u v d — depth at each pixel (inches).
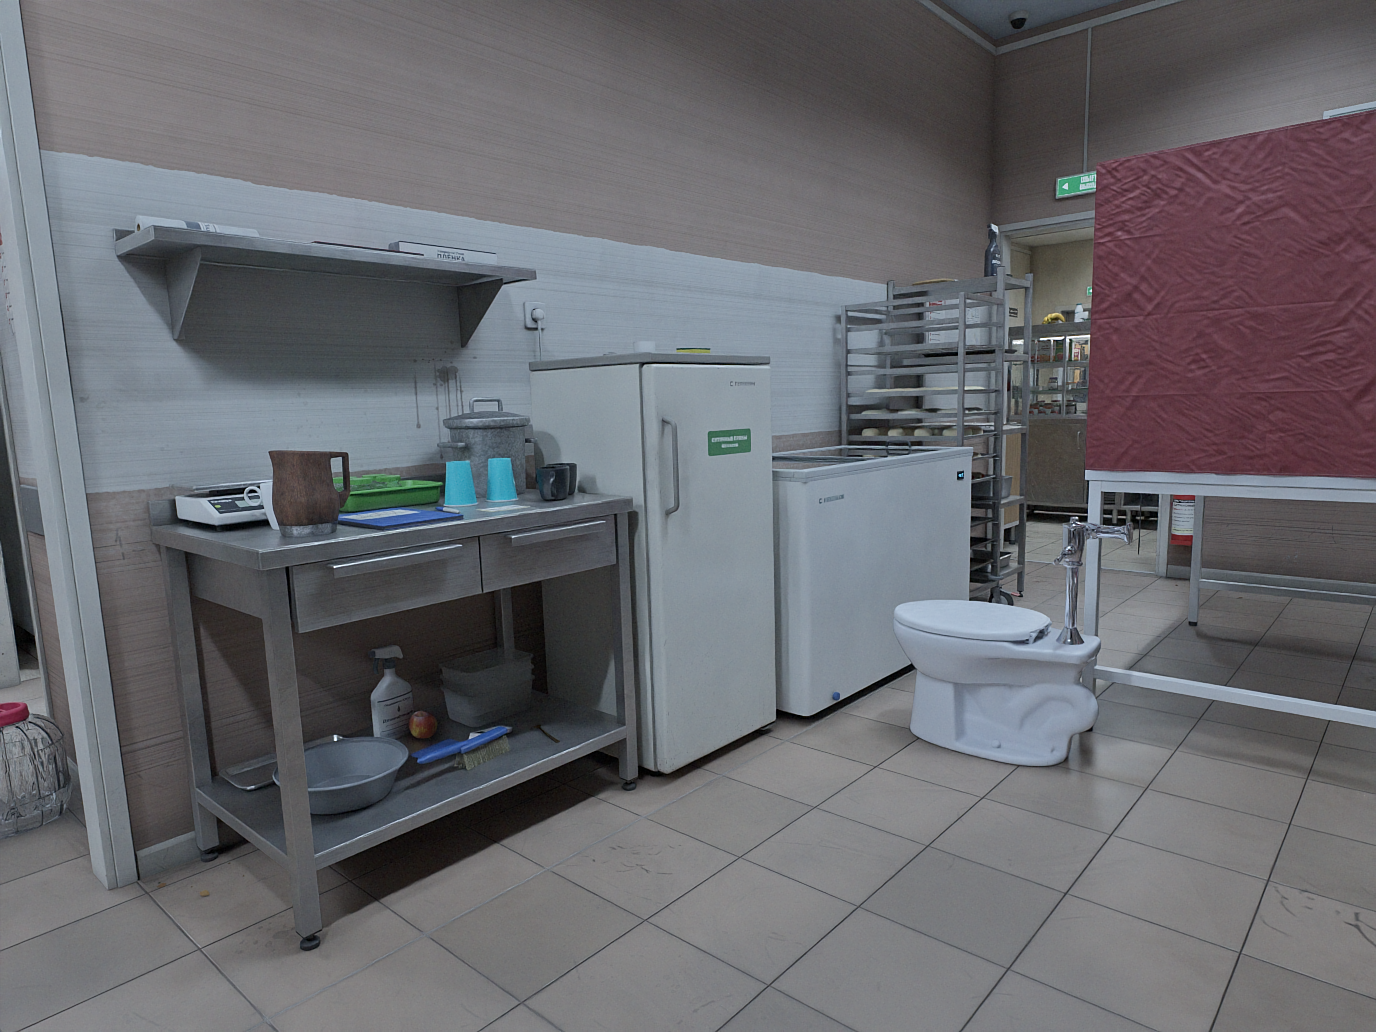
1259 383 92.76
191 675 82.09
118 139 76.28
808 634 112.77
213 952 70.38
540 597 116.07
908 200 182.70
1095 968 65.17
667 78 126.52
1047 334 276.74
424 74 97.68
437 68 98.82
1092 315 102.88
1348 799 90.27
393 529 73.02
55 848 88.28
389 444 97.92
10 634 141.99
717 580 101.73
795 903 74.73
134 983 66.82
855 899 75.05
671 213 129.31
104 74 75.15
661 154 126.79
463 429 95.13
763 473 106.92
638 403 93.06
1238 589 151.81
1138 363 100.10
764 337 148.79
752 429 104.57
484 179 104.60
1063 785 95.45
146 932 73.40
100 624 77.66
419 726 92.76
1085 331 269.06
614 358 94.49
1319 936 68.12
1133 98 190.57
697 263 134.49
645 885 78.22
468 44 101.57
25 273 72.03
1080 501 276.15
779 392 153.29
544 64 109.93
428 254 94.81
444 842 87.08
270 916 75.18
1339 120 85.56
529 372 111.85
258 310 86.21
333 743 85.27
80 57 73.78
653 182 126.00
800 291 155.75
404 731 94.59
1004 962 66.17
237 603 74.95
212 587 78.45
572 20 112.72
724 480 101.29
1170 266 96.88
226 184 83.13
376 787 77.78
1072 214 201.55
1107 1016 60.15
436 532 75.41
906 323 156.41
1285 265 89.82
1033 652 97.48
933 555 138.31
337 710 95.67
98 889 80.33
